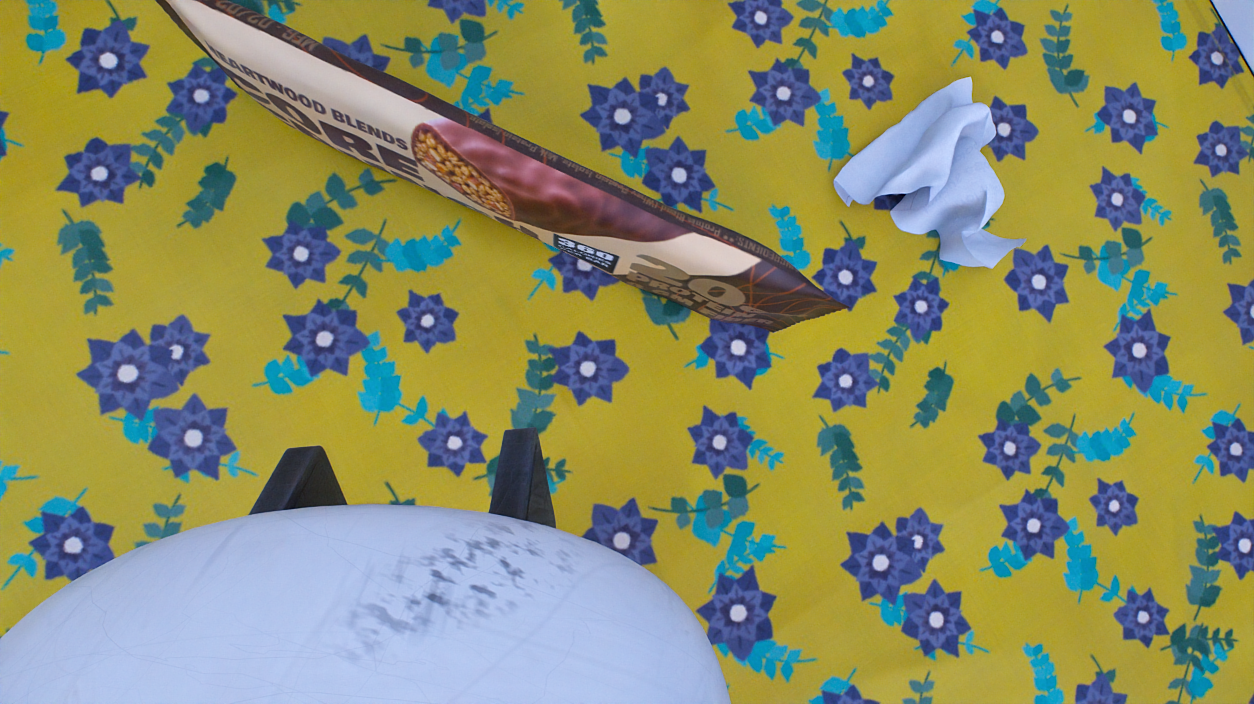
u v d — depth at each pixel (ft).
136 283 0.705
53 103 0.708
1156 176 0.858
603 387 0.756
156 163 0.716
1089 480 0.818
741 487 0.767
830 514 0.777
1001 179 0.832
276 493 0.283
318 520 0.202
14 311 0.690
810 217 0.799
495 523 0.211
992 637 0.790
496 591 0.184
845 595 0.772
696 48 0.796
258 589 0.177
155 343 0.703
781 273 0.585
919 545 0.787
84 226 0.703
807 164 0.803
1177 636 0.818
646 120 0.783
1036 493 0.809
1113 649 0.807
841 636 0.768
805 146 0.804
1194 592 0.824
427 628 0.170
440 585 0.181
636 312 0.766
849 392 0.790
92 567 0.682
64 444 0.687
